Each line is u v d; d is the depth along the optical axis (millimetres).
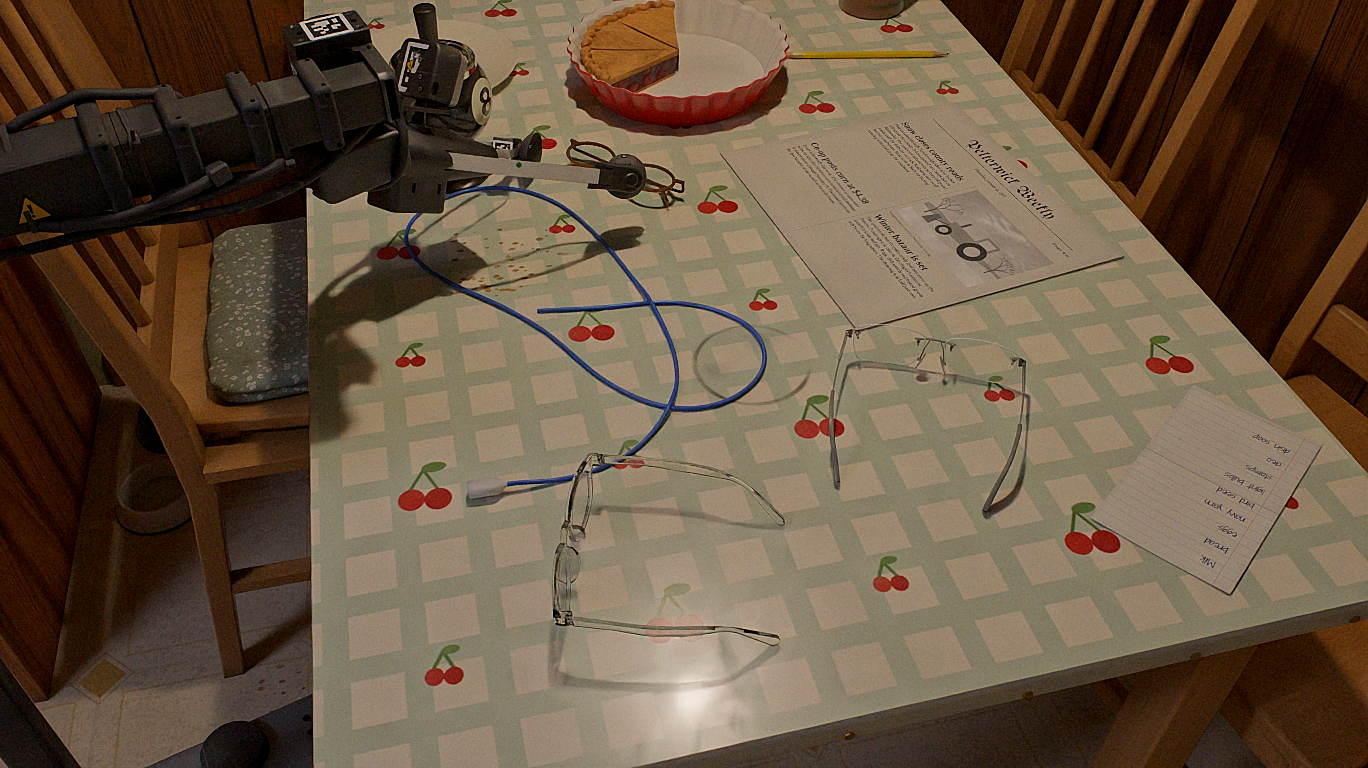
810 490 830
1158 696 972
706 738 688
